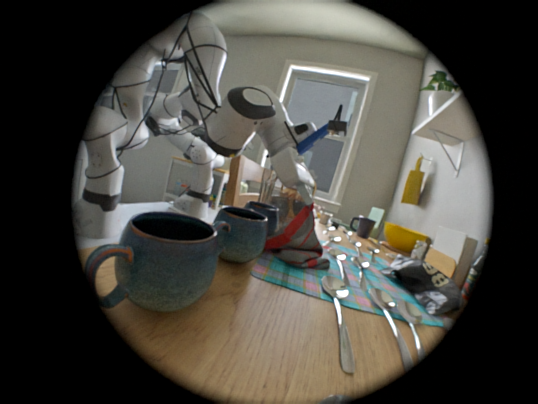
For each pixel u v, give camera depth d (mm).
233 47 1887
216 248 174
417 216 974
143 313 148
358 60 1563
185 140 952
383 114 1531
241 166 605
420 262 409
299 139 429
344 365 153
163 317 153
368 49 1533
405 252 780
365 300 291
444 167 817
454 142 730
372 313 259
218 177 1962
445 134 697
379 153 1553
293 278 303
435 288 353
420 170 981
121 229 587
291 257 348
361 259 485
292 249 370
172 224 203
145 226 180
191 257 143
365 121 1562
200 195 973
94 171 444
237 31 1805
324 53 1640
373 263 514
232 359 136
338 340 189
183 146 957
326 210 1682
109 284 161
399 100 1490
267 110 382
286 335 179
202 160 891
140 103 498
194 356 127
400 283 408
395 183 1526
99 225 476
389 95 1510
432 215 821
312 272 347
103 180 464
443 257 512
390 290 355
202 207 998
